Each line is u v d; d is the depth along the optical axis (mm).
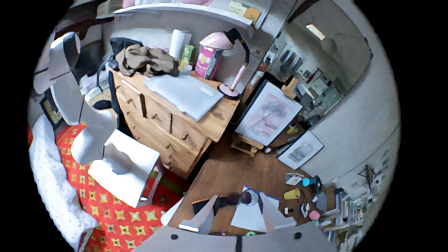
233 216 437
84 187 510
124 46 476
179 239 50
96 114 243
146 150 629
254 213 468
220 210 443
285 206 537
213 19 435
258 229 405
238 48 507
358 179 443
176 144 566
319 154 647
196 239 52
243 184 572
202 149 514
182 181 1106
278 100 487
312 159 710
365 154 322
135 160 560
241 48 501
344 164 530
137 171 527
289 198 537
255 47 465
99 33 672
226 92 560
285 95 462
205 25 474
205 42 385
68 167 461
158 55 436
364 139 307
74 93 138
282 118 539
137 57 410
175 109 403
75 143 168
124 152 503
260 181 617
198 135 450
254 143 651
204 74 597
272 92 471
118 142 570
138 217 674
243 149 711
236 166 635
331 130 495
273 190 599
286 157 753
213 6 376
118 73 414
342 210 423
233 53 537
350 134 399
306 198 598
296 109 488
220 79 677
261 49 460
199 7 244
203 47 521
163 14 470
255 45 458
